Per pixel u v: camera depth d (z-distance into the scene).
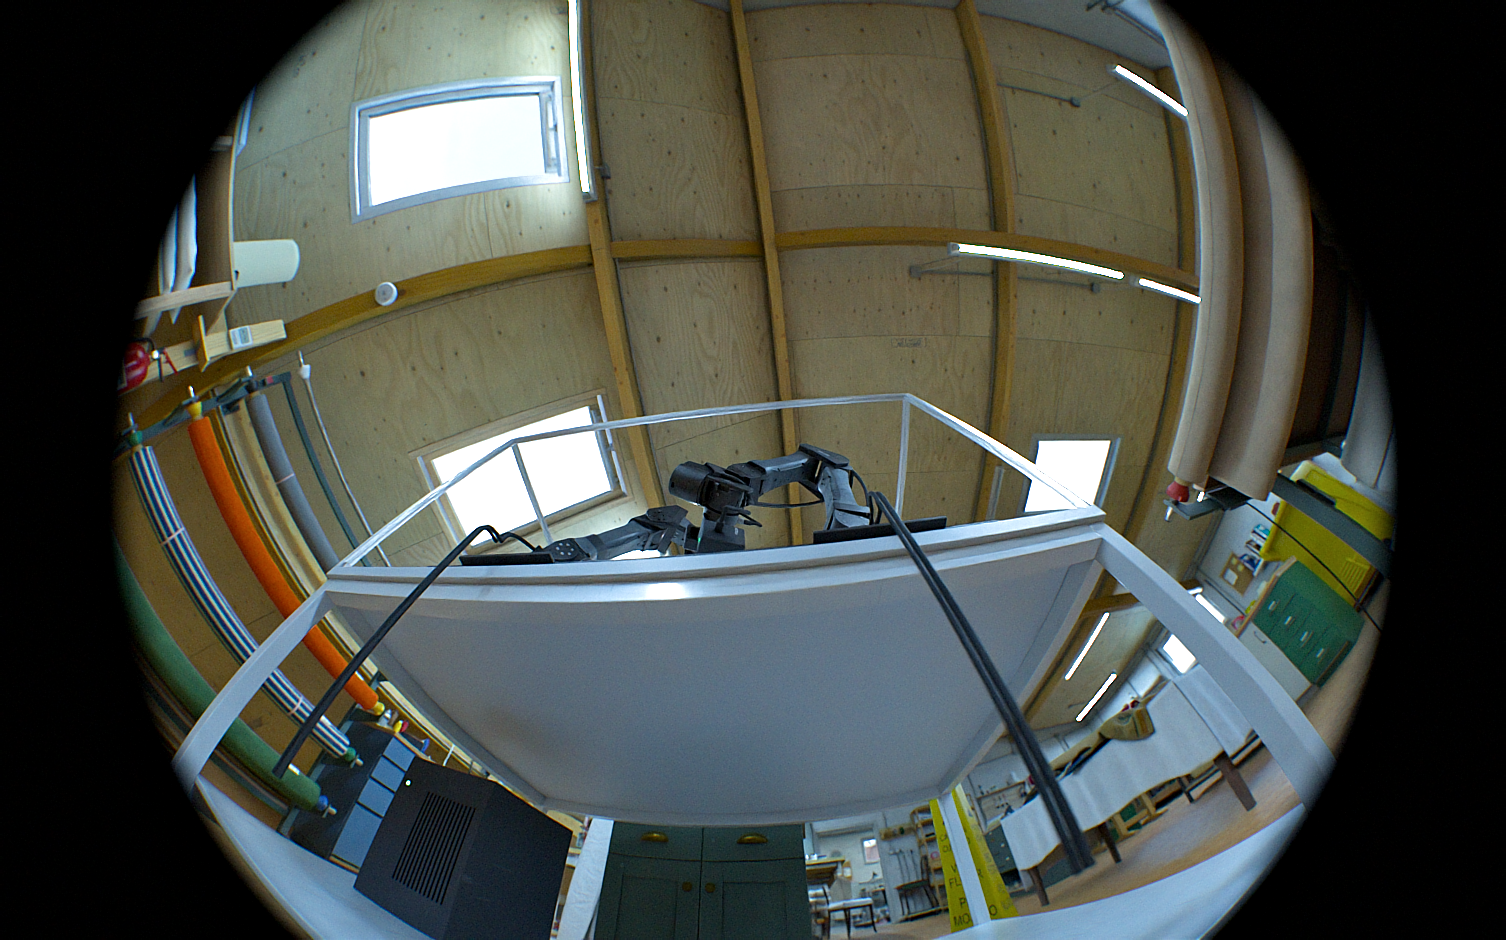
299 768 1.019
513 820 0.418
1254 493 0.378
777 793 0.788
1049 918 0.258
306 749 1.092
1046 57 1.130
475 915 0.235
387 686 1.459
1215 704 0.680
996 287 2.254
